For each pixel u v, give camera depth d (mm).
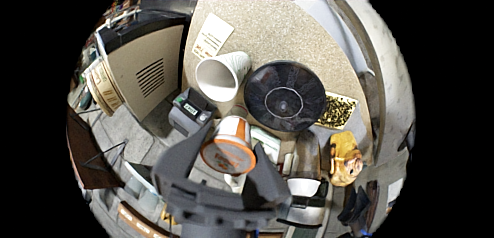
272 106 193
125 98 173
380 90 73
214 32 175
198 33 185
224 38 182
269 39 156
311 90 136
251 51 189
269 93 175
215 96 184
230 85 203
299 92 149
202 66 149
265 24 135
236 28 158
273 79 152
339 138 215
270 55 181
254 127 352
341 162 165
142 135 357
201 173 432
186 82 336
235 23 150
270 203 76
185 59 259
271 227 417
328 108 193
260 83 167
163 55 231
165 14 144
